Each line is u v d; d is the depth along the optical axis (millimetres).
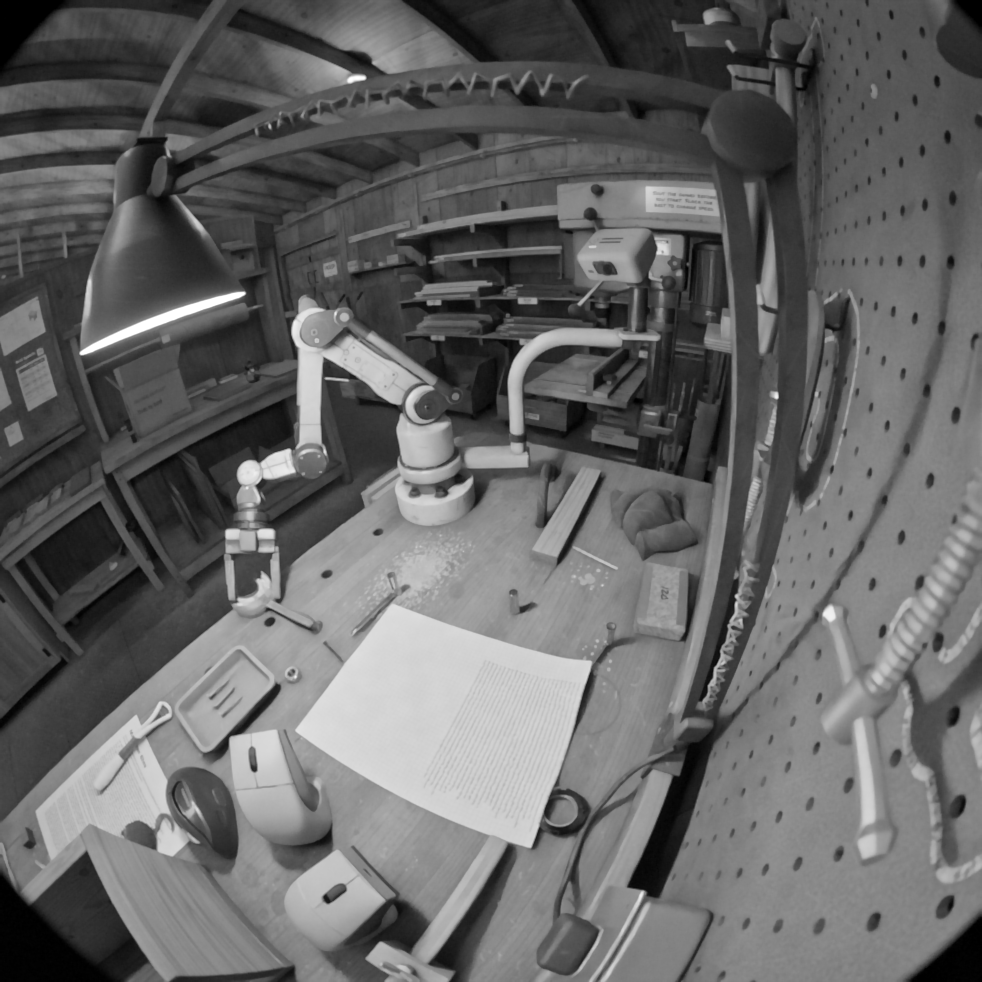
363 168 2789
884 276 110
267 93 1295
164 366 1268
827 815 60
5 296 546
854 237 141
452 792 270
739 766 156
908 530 85
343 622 453
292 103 93
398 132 97
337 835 220
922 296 79
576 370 1222
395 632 440
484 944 138
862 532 123
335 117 1800
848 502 145
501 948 135
